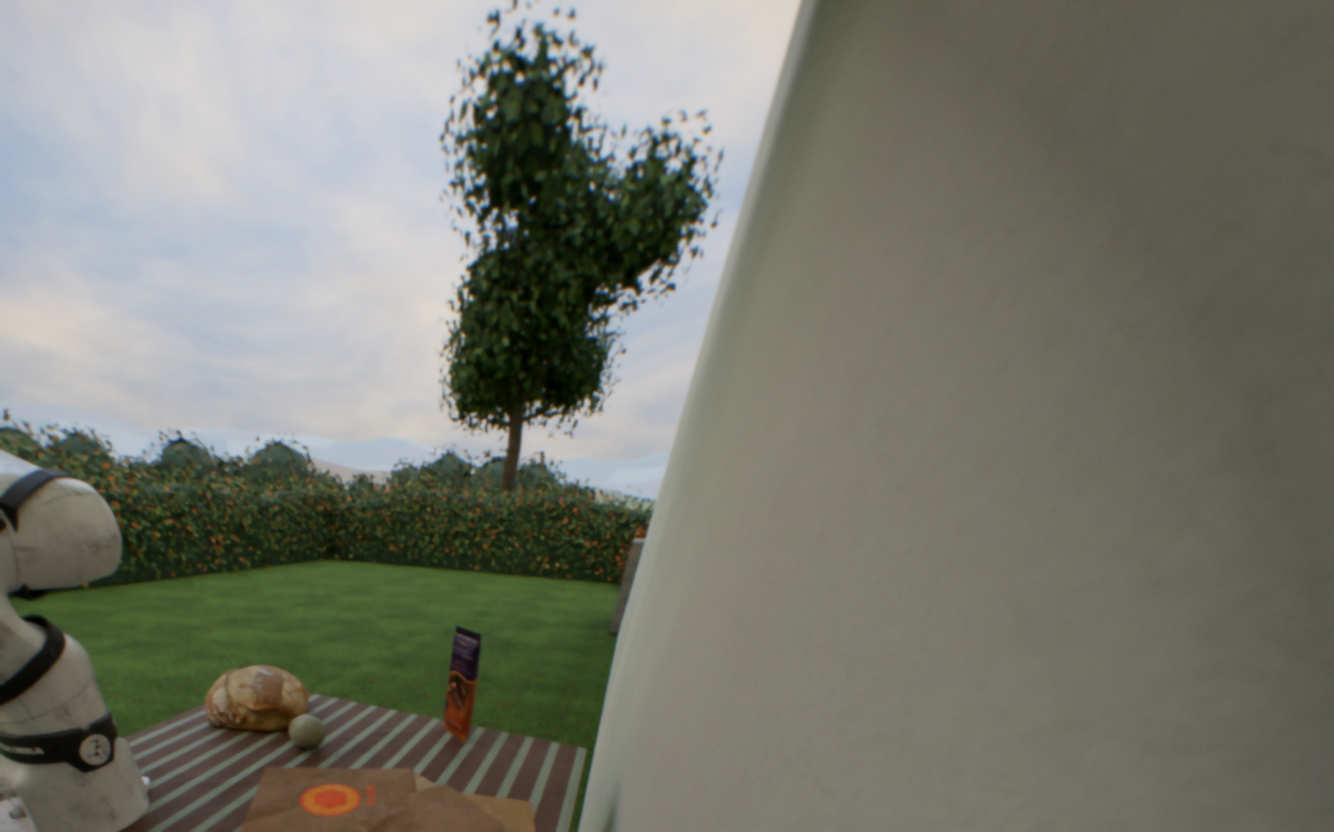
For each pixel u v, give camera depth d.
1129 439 0.091
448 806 0.667
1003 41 0.185
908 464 0.169
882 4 0.434
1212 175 0.089
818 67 0.829
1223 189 0.086
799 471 0.294
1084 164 0.123
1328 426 0.064
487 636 4.857
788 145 0.992
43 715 0.501
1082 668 0.088
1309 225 0.072
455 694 0.840
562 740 2.655
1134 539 0.085
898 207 0.249
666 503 2.115
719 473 0.655
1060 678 0.092
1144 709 0.076
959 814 0.106
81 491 0.478
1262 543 0.068
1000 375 0.133
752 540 0.364
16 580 0.453
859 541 0.190
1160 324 0.091
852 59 0.511
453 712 0.856
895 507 0.169
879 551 0.172
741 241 1.895
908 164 0.252
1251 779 0.062
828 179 0.460
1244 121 0.086
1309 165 0.074
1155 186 0.101
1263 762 0.062
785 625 0.245
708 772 0.310
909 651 0.139
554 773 0.773
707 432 1.025
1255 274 0.078
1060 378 0.112
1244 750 0.064
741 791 0.242
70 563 0.479
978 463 0.132
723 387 0.945
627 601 4.949
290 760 0.778
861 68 0.449
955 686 0.118
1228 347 0.079
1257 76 0.086
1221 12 0.097
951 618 0.126
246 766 0.755
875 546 0.176
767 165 1.553
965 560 0.127
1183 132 0.098
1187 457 0.080
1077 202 0.122
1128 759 0.077
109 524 0.498
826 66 0.720
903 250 0.227
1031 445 0.115
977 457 0.133
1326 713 0.057
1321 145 0.074
